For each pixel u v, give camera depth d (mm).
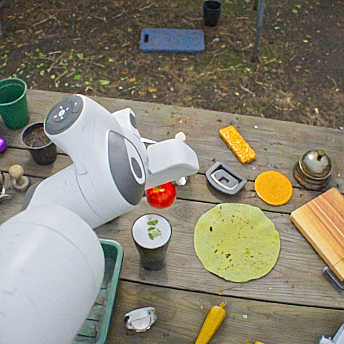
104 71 2507
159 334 848
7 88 1141
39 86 2425
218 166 1079
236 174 1063
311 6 3014
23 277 285
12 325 259
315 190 1070
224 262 940
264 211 1027
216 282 918
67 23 2800
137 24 2795
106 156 570
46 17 2847
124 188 564
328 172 1033
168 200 822
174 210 1023
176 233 987
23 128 1168
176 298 895
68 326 301
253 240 974
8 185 1055
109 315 815
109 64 2547
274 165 1107
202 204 1034
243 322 865
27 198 595
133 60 2570
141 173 606
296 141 1159
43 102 1229
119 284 911
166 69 2525
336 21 2912
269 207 1032
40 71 2504
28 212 369
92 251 369
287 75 2523
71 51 2618
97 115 594
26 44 2664
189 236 983
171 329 855
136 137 704
